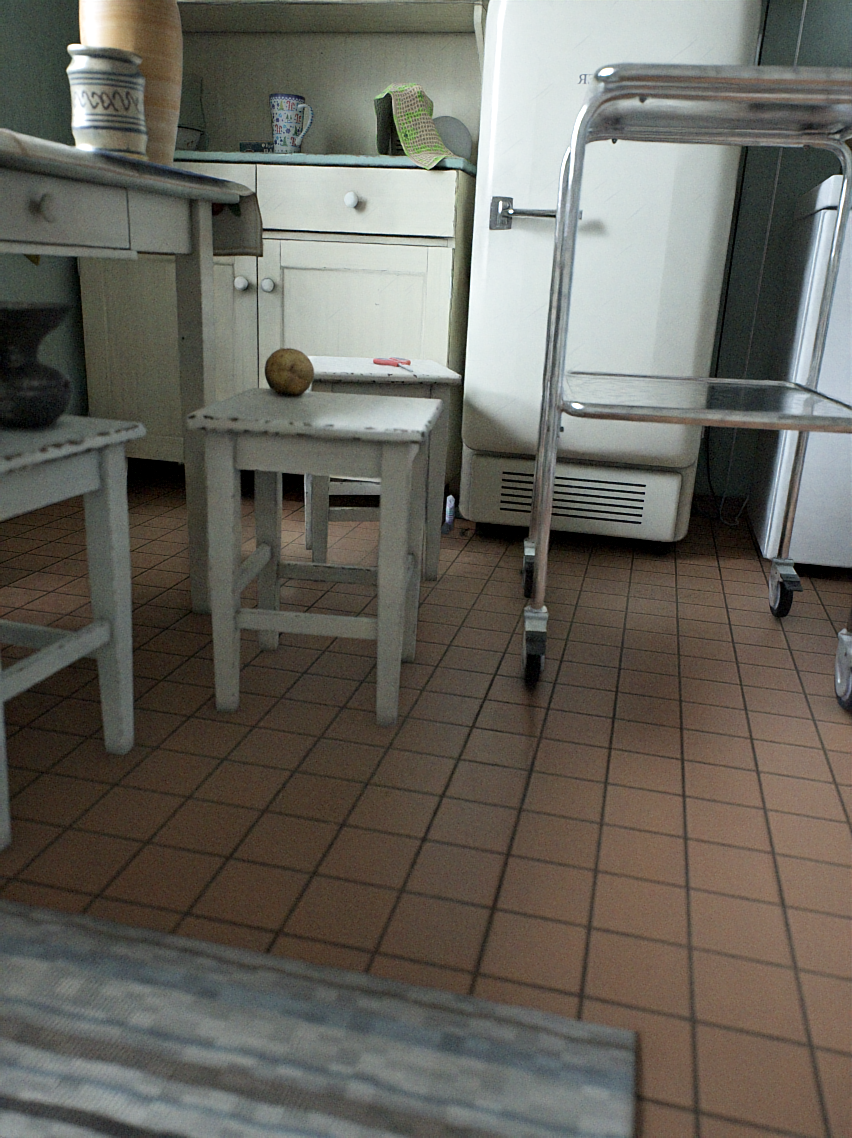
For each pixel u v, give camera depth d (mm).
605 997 883
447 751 1316
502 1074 784
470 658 1637
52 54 2362
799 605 1996
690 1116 765
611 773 1280
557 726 1405
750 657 1704
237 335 2439
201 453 1682
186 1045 799
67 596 1837
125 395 2570
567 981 900
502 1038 821
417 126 2218
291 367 1439
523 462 2273
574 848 1108
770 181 2476
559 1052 809
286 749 1300
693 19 1889
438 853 1086
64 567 2004
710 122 1650
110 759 1253
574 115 1984
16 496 1009
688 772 1293
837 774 1310
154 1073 767
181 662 1563
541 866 1072
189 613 1780
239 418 1243
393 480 1265
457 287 2345
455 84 2555
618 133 1701
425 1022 833
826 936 983
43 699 1412
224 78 2693
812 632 1843
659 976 913
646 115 1607
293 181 2294
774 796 1244
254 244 1643
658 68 1254
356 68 2603
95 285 2491
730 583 2119
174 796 1175
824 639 1810
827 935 984
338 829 1122
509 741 1353
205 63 2693
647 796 1228
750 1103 780
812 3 2347
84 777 1208
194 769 1238
